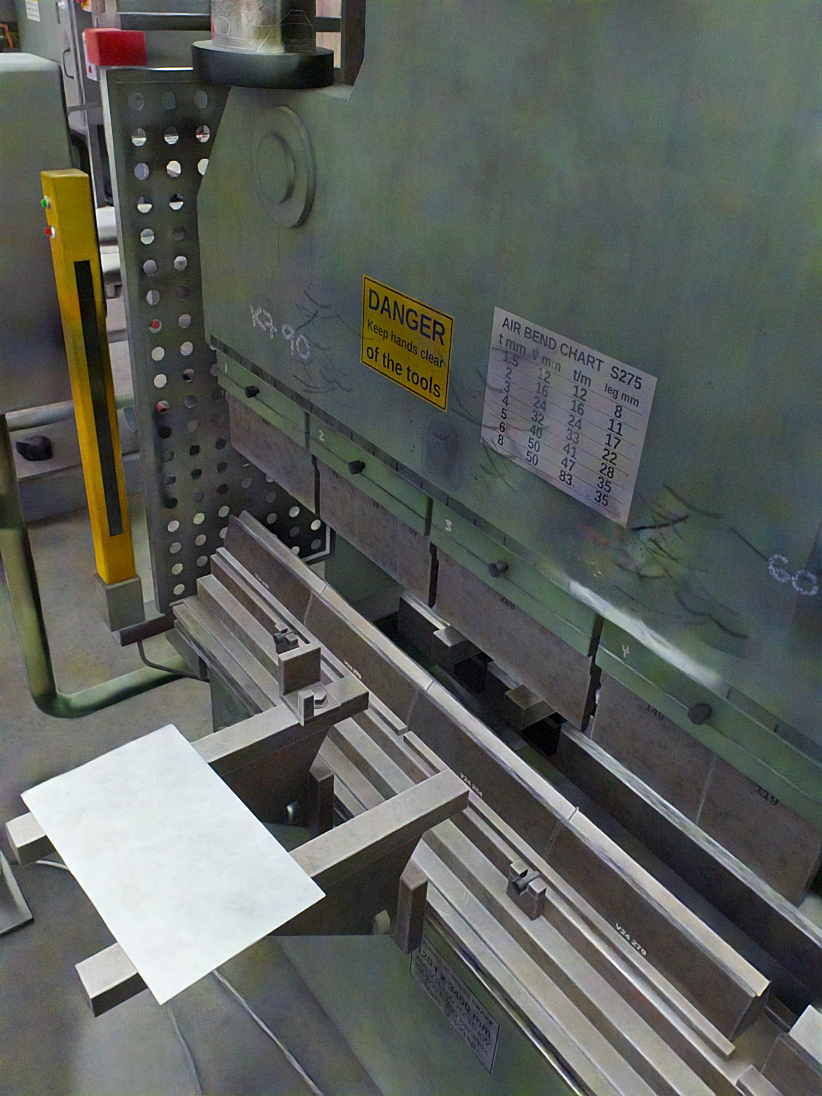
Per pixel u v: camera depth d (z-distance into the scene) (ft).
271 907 3.324
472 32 2.818
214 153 4.298
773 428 2.382
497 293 3.055
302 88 3.581
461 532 3.677
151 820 3.617
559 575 3.203
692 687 2.926
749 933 3.783
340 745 4.685
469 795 4.113
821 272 2.165
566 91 2.601
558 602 3.327
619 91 2.463
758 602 2.573
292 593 5.109
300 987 6.298
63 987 6.197
